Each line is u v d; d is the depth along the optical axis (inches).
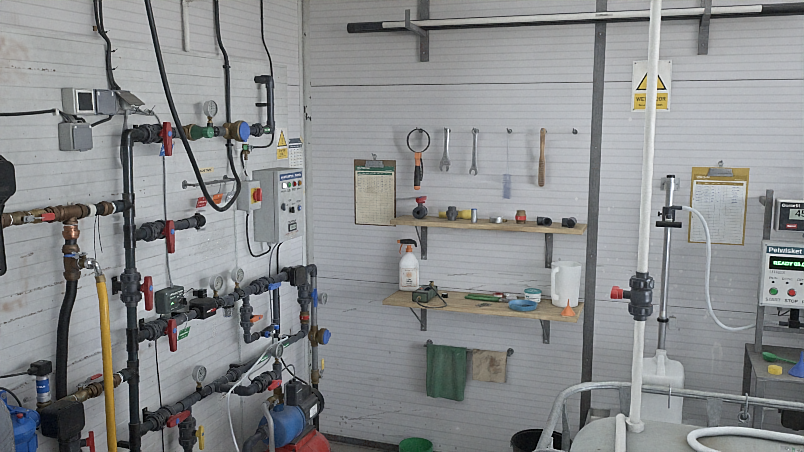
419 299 133.55
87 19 92.66
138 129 95.79
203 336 117.06
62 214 83.49
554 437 139.12
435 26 132.42
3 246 74.07
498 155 136.74
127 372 95.54
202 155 114.30
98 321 94.83
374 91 143.25
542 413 140.92
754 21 119.36
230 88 120.56
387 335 149.74
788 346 124.50
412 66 139.94
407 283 142.78
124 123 94.39
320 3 144.48
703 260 127.16
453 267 142.85
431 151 141.04
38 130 84.14
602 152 130.33
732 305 126.60
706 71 122.80
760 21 119.07
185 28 109.90
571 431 139.47
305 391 128.81
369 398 153.21
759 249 123.90
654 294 130.75
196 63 111.64
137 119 99.84
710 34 121.81
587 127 130.60
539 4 130.41
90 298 93.29
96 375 91.05
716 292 127.18
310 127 148.96
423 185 142.56
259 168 130.60
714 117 123.38
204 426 118.61
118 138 96.57
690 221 126.86
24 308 83.57
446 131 139.31
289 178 130.34
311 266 144.95
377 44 141.69
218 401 122.07
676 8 120.96
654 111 57.38
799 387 124.83
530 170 135.11
